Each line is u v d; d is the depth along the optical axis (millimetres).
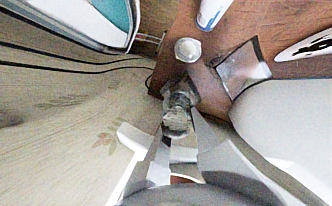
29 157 76
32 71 161
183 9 125
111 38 128
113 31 127
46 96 121
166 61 188
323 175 84
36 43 276
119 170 72
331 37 114
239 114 145
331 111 91
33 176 70
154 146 62
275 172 161
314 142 88
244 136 114
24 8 194
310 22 123
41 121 95
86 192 65
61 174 70
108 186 66
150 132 148
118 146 88
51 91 130
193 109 84
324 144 86
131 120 152
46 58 215
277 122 99
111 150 81
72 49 359
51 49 275
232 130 238
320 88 99
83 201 63
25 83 135
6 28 296
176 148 96
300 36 127
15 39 253
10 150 80
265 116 106
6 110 102
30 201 65
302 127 92
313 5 118
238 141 191
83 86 157
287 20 121
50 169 71
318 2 118
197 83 196
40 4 95
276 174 158
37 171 71
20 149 80
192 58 154
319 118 91
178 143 146
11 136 86
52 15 98
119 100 184
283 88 110
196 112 76
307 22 123
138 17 147
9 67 157
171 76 201
